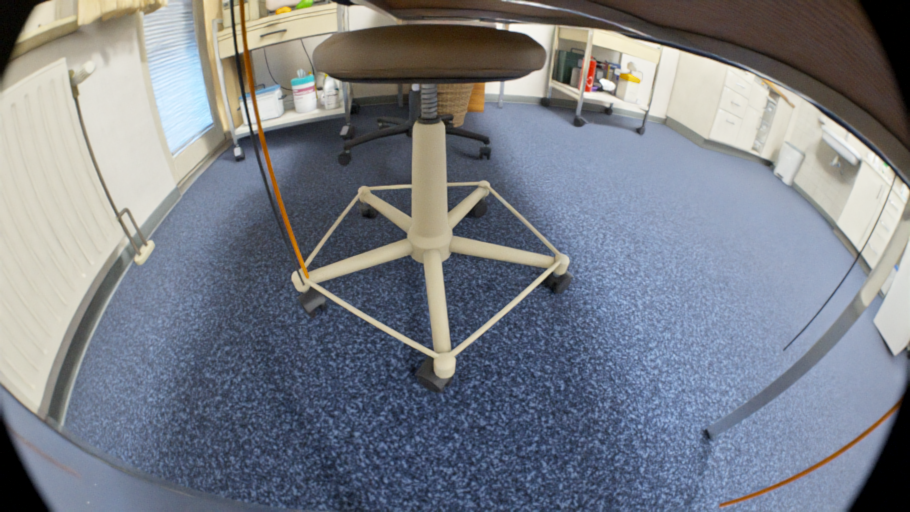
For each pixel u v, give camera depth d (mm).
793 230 957
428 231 561
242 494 279
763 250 788
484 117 1619
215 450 323
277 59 1481
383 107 1771
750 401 266
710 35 288
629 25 427
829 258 765
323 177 1027
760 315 545
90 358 343
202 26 925
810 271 682
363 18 1440
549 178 1059
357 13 1410
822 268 696
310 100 1198
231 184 1016
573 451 378
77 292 317
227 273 645
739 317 551
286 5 906
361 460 367
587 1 402
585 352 523
